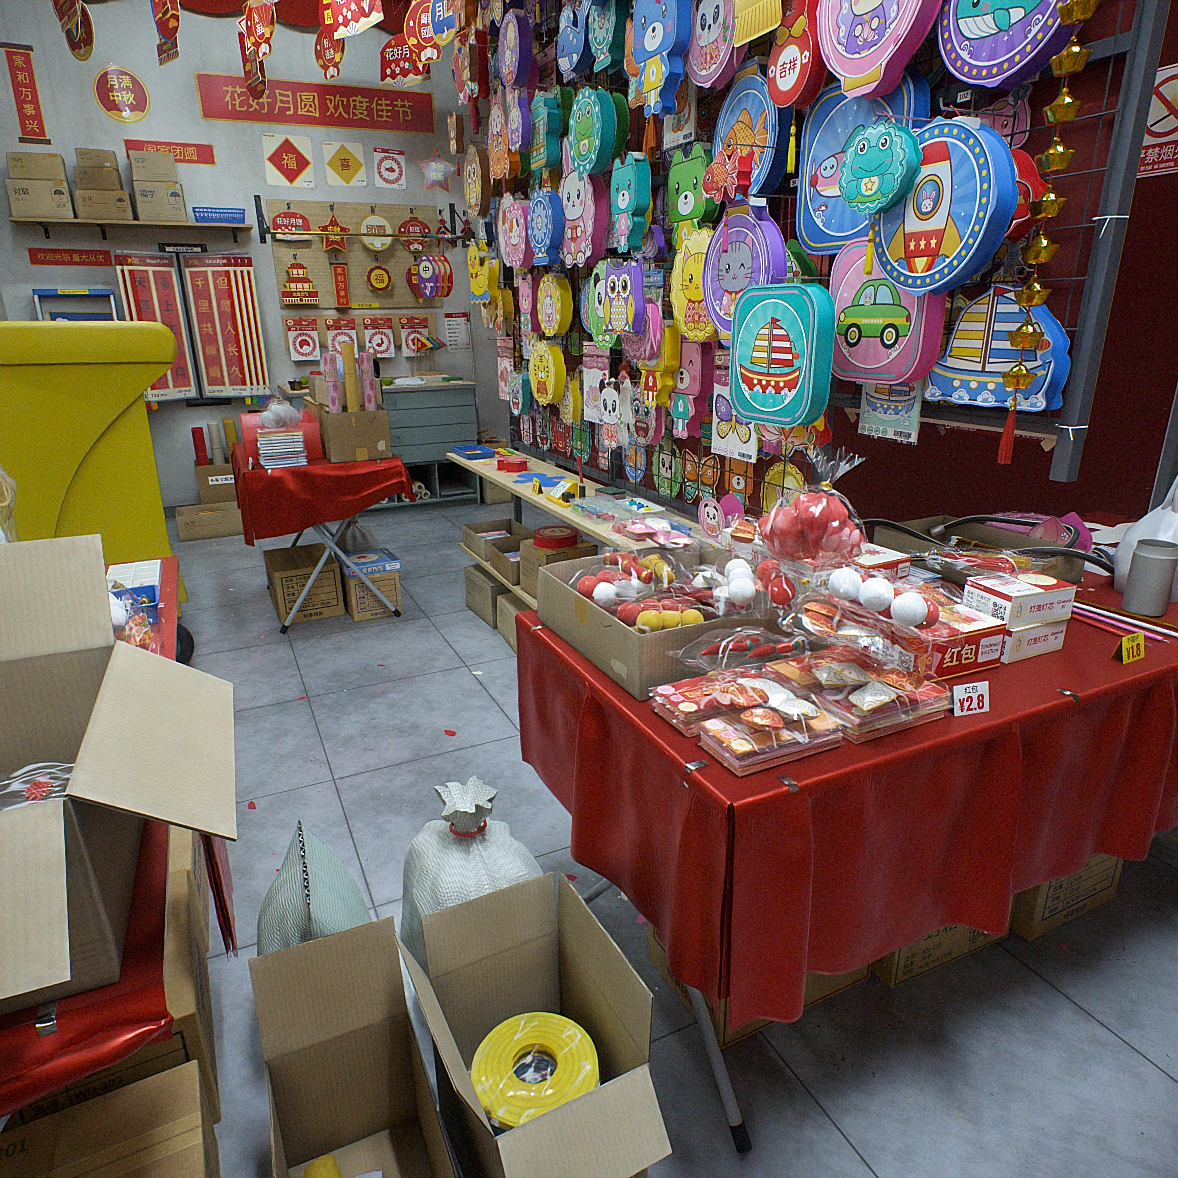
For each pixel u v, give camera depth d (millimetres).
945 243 1238
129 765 733
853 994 1600
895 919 1191
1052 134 1234
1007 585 1343
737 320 1649
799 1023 1537
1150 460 2438
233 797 783
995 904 1224
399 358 5857
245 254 5066
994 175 1156
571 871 1964
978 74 1263
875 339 1465
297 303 5406
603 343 2439
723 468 2231
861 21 1385
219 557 4582
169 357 2807
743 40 1616
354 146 5326
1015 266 1357
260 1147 1322
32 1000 690
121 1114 1168
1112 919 1785
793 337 1511
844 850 1077
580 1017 1352
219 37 4848
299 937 1305
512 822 2156
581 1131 1068
